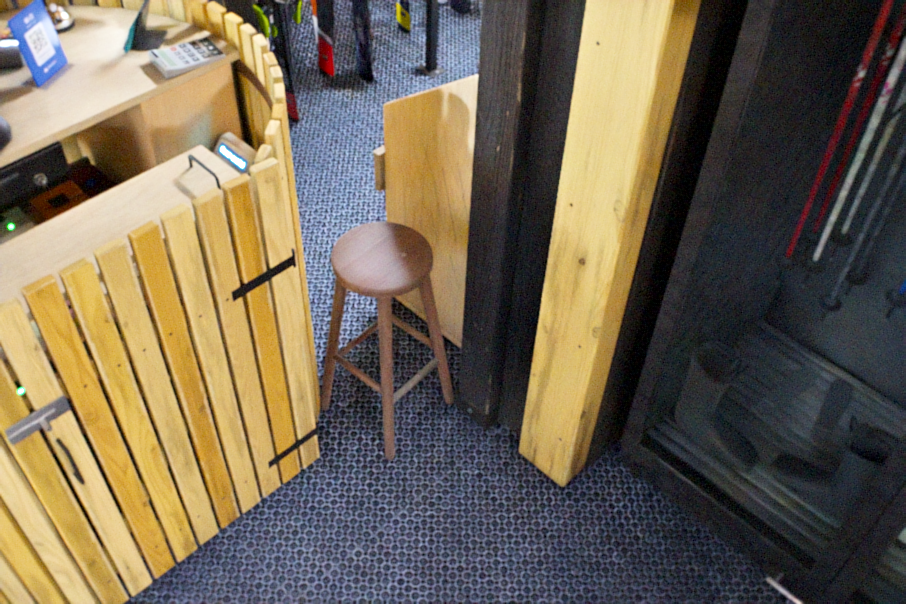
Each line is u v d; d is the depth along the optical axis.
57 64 2.045
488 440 2.612
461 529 2.412
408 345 2.857
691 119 1.724
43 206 2.172
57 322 1.535
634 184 1.716
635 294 2.035
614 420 2.477
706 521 2.318
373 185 3.394
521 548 2.378
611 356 2.181
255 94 2.171
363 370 2.775
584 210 1.845
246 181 1.686
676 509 2.465
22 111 1.945
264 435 2.205
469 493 2.490
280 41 3.342
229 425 2.074
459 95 2.204
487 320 2.317
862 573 1.964
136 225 1.697
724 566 2.355
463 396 2.627
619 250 1.844
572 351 2.131
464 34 4.183
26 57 1.952
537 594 2.285
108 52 2.118
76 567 1.992
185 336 1.797
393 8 4.333
